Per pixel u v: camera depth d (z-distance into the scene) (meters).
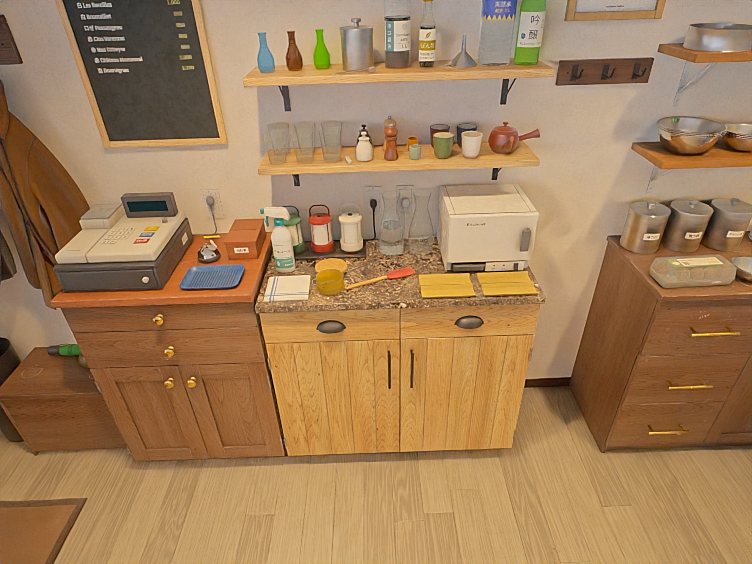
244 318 1.646
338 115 1.697
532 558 1.764
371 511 1.930
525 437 2.212
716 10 1.543
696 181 1.867
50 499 2.010
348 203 1.884
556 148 1.782
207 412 1.899
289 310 1.607
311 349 1.730
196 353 1.728
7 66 1.586
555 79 1.648
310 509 1.944
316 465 2.115
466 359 1.775
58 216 1.758
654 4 1.523
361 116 1.701
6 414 2.156
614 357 1.981
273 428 1.961
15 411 2.031
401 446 2.043
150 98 1.636
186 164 1.783
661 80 1.658
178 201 1.863
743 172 1.851
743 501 1.927
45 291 1.866
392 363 1.777
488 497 1.968
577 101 1.690
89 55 1.559
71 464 2.150
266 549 1.815
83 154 1.753
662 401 1.925
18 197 1.656
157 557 1.800
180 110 1.660
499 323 1.684
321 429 1.971
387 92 1.658
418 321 1.671
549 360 2.373
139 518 1.930
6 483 2.078
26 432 2.105
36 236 1.739
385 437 2.008
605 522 1.870
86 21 1.505
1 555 1.814
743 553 1.760
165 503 1.982
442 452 2.155
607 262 2.013
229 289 1.596
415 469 2.086
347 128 1.723
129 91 1.622
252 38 1.557
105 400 1.849
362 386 1.840
